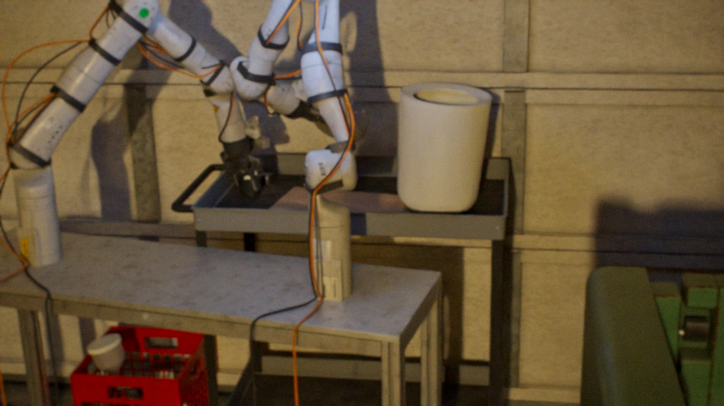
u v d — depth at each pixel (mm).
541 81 2985
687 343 1465
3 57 3227
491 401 2678
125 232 3327
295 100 2592
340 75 2253
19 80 3211
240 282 2413
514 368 3287
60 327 3510
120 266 2520
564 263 3152
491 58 3015
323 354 3402
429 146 2571
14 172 2512
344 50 3069
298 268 2485
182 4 3093
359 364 3233
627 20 2928
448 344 3327
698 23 2903
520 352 3301
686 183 3052
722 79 2912
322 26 2277
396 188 2914
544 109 3041
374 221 2561
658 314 1308
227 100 2718
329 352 3397
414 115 2568
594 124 3035
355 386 3197
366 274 2442
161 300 2326
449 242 3182
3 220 3375
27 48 3206
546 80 2982
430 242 3191
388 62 3062
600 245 3118
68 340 3522
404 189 2660
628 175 3069
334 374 3256
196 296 2343
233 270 2482
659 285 1441
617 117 3019
